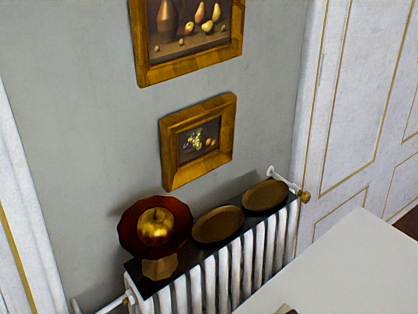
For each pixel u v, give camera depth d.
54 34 0.801
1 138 0.788
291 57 1.307
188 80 1.062
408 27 1.726
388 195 2.386
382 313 1.063
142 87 0.944
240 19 1.062
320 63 1.409
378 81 1.758
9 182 0.833
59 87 0.847
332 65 1.480
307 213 1.809
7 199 0.845
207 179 1.268
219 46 1.069
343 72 1.557
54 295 1.006
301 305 1.080
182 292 1.062
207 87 1.116
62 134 0.891
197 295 1.113
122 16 0.876
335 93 1.564
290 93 1.379
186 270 1.108
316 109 1.526
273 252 1.315
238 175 1.367
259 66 1.223
